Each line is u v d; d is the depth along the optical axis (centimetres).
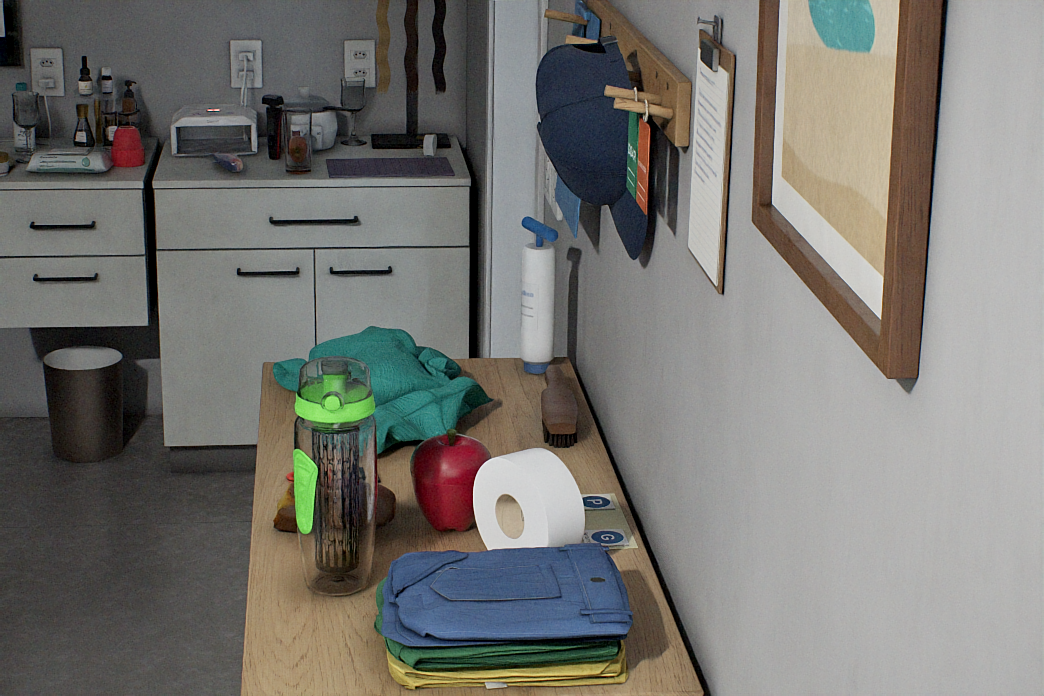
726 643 194.0
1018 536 112.5
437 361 277.6
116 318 468.6
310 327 474.4
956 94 122.0
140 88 500.9
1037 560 109.6
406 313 475.9
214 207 462.8
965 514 121.6
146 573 431.7
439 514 233.2
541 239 287.8
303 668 201.8
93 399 488.6
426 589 204.8
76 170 461.9
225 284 468.9
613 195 229.0
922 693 131.0
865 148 138.1
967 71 119.9
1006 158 113.4
